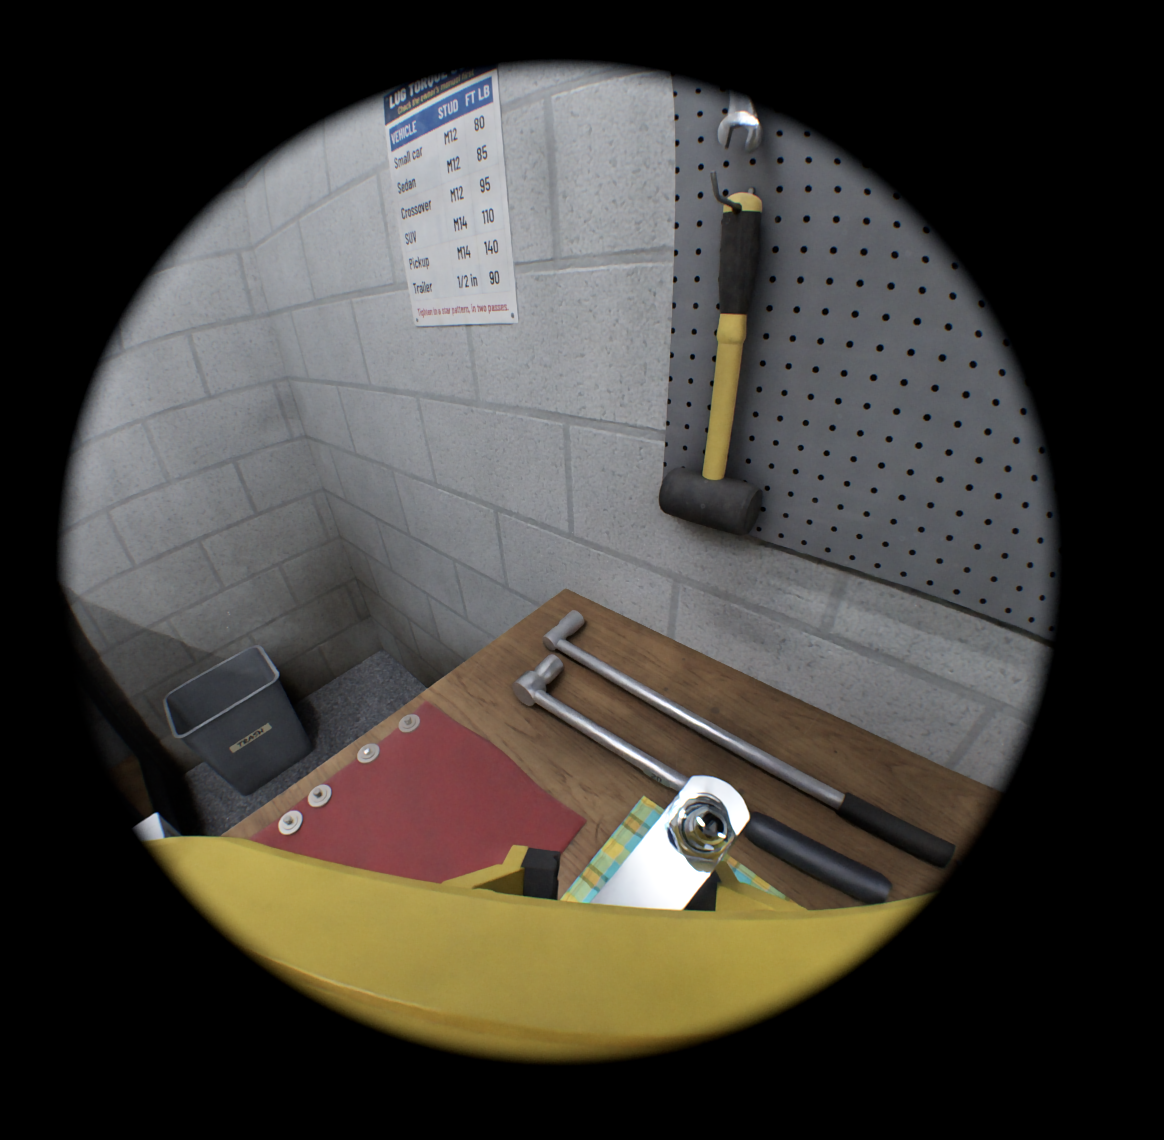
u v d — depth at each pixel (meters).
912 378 0.329
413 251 0.692
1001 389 0.283
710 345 0.435
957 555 0.361
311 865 0.083
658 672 0.637
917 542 0.382
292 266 1.008
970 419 0.311
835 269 0.330
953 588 0.374
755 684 0.606
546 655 0.680
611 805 0.477
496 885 0.103
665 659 0.658
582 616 0.710
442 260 0.658
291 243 0.963
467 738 0.557
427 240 0.658
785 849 0.395
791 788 0.473
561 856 0.433
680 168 0.368
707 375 0.452
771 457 0.446
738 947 0.065
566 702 0.602
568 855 0.433
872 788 0.459
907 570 0.399
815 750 0.510
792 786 0.475
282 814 0.475
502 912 0.075
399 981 0.053
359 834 0.455
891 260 0.298
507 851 0.437
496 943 0.065
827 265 0.333
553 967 0.060
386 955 0.059
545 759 0.531
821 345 0.367
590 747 0.541
